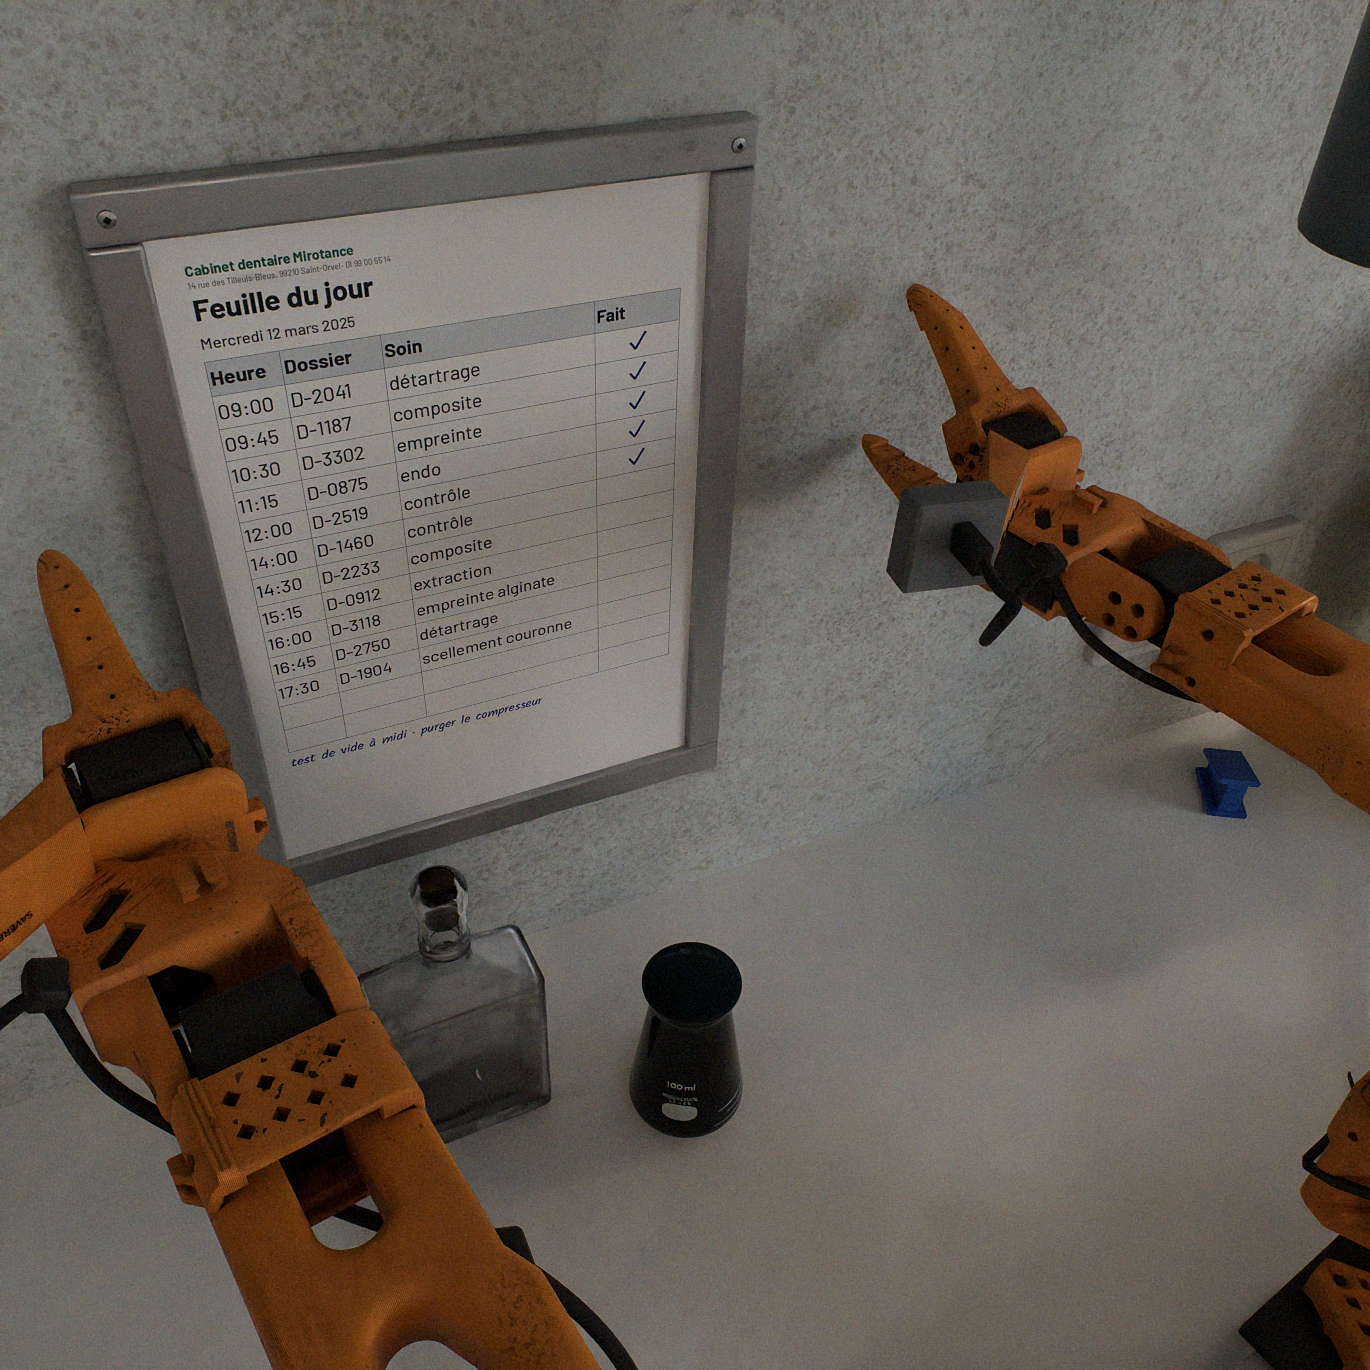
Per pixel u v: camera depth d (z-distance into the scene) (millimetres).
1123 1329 567
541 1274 283
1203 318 658
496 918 703
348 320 464
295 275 447
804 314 554
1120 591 483
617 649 614
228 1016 323
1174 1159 630
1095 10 526
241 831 380
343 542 517
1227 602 468
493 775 629
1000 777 829
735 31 468
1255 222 634
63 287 424
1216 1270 589
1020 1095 655
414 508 521
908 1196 611
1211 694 468
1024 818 805
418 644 563
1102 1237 599
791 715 706
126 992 328
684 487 573
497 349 495
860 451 613
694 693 648
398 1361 547
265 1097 302
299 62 414
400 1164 300
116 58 392
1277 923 747
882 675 719
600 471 549
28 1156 612
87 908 344
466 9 426
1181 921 746
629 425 541
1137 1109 651
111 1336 551
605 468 549
